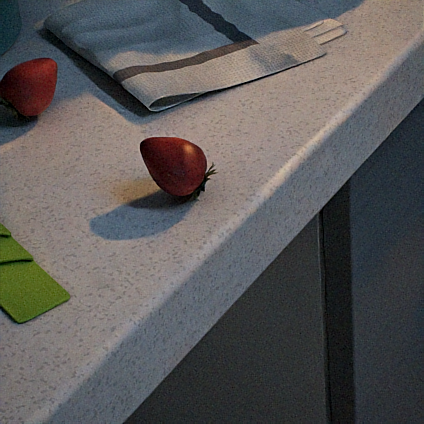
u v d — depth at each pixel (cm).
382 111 52.4
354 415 69.2
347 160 50.5
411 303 72.5
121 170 46.8
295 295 66.1
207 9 57.6
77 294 40.5
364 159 52.1
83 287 40.7
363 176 60.4
